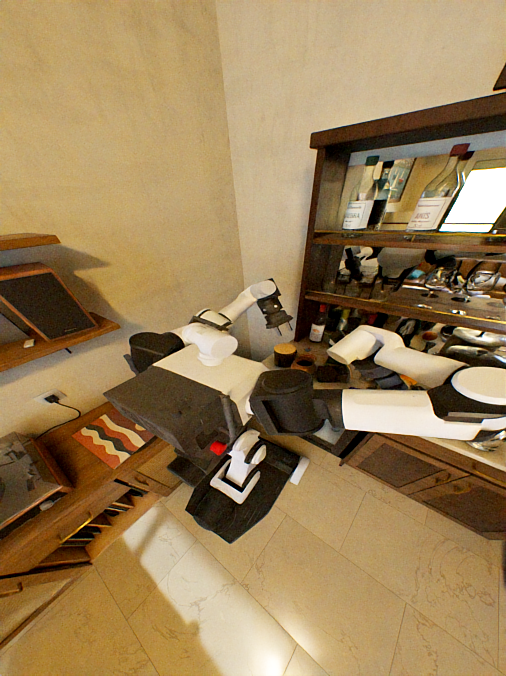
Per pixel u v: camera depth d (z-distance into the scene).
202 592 1.028
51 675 0.862
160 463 1.037
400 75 0.625
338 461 1.508
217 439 0.502
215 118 0.896
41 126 0.596
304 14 0.646
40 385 0.905
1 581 0.683
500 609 0.946
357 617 0.946
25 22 0.509
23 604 0.817
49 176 0.649
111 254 0.862
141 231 0.900
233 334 1.738
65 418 1.054
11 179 0.602
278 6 0.662
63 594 1.043
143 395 0.424
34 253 0.705
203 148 0.918
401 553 1.108
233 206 1.162
